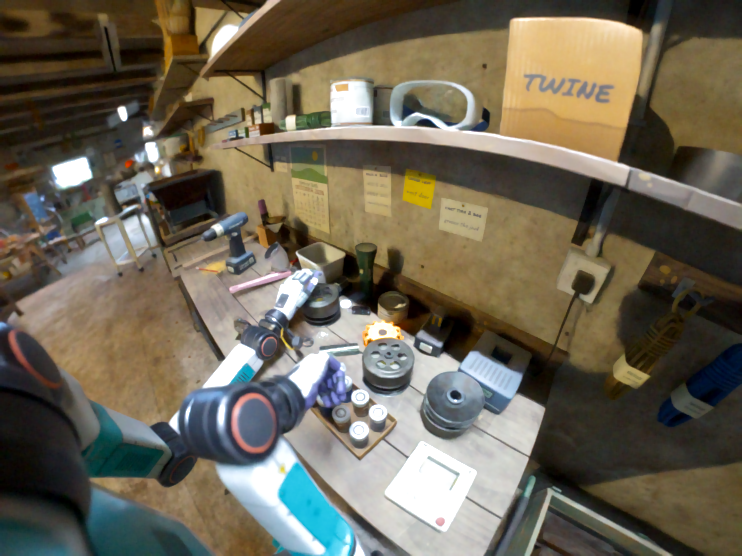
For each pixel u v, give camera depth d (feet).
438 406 1.309
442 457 1.181
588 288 1.183
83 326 5.186
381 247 2.596
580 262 1.226
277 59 2.182
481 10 0.972
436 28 1.205
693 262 0.792
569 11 0.701
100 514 0.234
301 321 2.289
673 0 0.391
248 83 2.883
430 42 1.290
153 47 5.359
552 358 1.671
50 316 5.359
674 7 0.413
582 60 0.489
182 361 4.694
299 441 1.350
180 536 0.410
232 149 4.127
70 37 2.665
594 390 1.527
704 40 0.401
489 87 1.235
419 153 1.824
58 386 0.368
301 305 2.002
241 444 0.475
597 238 1.147
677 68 0.524
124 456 0.609
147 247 8.528
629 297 1.151
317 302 2.119
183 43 2.910
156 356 4.705
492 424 1.414
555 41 0.508
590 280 1.158
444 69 1.349
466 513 0.966
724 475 0.771
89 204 12.818
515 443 1.277
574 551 1.282
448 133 0.879
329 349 1.986
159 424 1.056
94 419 0.475
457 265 2.062
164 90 4.465
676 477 1.063
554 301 1.572
